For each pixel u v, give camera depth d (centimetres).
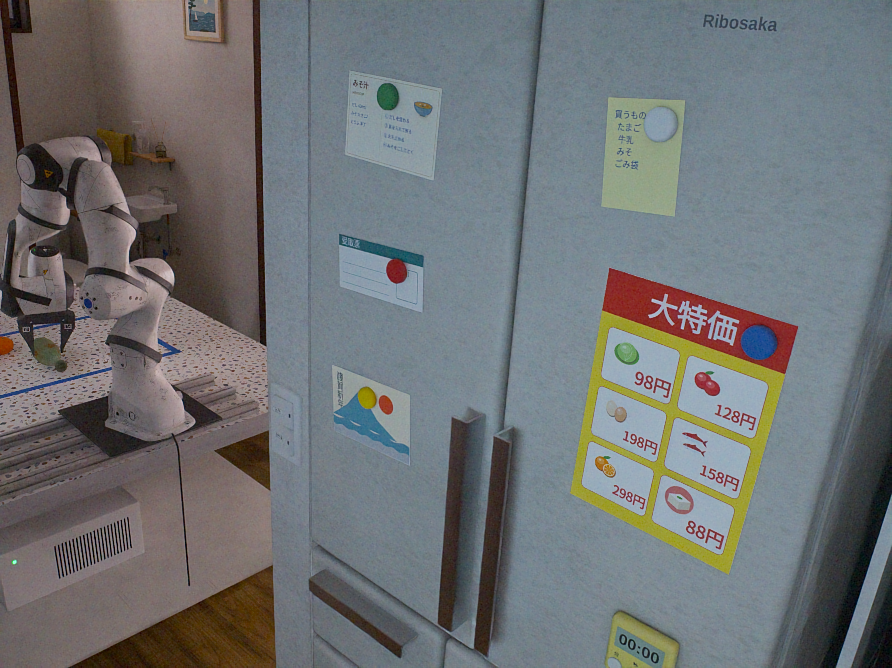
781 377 66.6
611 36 69.7
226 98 367.1
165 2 382.7
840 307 62.1
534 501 89.1
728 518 73.1
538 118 76.9
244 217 379.6
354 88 92.8
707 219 67.8
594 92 72.2
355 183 96.6
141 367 187.4
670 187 69.4
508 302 85.4
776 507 69.7
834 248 61.4
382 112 90.6
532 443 87.3
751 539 72.1
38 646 195.6
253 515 254.5
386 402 102.2
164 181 422.0
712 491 73.5
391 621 111.5
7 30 256.7
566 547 87.5
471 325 89.2
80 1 430.1
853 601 113.2
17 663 189.9
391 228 94.2
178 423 190.8
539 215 79.5
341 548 117.3
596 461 81.8
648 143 69.8
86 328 256.2
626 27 68.6
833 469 69.5
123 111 434.5
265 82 106.4
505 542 93.7
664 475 76.7
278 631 140.2
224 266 401.5
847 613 111.8
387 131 90.8
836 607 100.0
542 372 84.0
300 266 110.6
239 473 277.3
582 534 85.5
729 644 76.2
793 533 69.2
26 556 205.5
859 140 58.4
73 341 245.6
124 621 206.1
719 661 77.4
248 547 238.9
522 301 83.5
